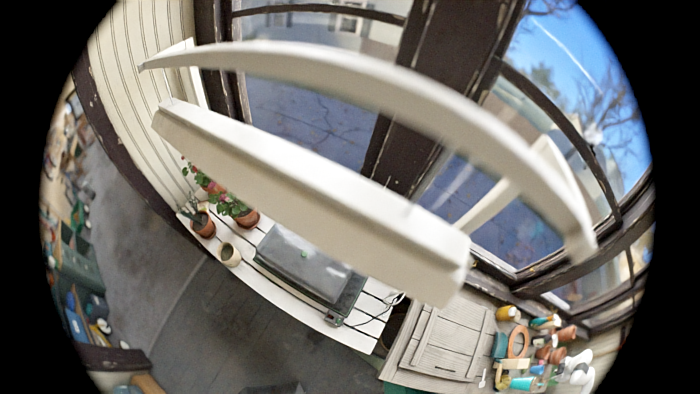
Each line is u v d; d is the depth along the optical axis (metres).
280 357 1.151
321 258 0.826
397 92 0.145
